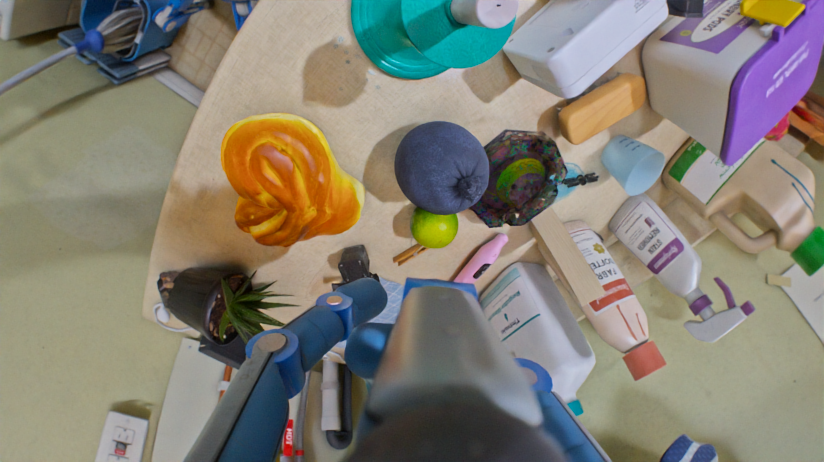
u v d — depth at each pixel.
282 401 0.056
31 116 0.240
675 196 0.396
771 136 0.231
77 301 0.264
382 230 0.321
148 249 0.435
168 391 0.326
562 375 0.295
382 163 0.255
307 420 0.512
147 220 0.460
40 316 0.194
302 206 0.221
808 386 0.137
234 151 0.171
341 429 0.560
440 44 0.091
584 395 0.383
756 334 0.229
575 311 0.455
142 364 0.320
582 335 0.345
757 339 0.225
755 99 0.117
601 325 0.280
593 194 0.346
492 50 0.095
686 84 0.165
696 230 0.351
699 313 0.253
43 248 0.233
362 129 0.226
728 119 0.138
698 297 0.256
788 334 0.189
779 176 0.174
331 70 0.184
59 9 0.248
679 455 0.176
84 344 0.246
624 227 0.372
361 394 0.694
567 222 0.378
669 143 0.298
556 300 0.382
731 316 0.209
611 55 0.134
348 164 0.248
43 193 0.254
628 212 0.365
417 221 0.269
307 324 0.083
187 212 0.240
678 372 0.296
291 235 0.243
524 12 0.172
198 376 0.388
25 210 0.213
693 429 0.239
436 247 0.280
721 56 0.120
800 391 0.144
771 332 0.212
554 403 0.057
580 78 0.145
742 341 0.242
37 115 0.255
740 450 0.174
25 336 0.159
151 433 0.267
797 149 0.230
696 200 0.283
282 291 0.372
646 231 0.334
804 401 0.133
